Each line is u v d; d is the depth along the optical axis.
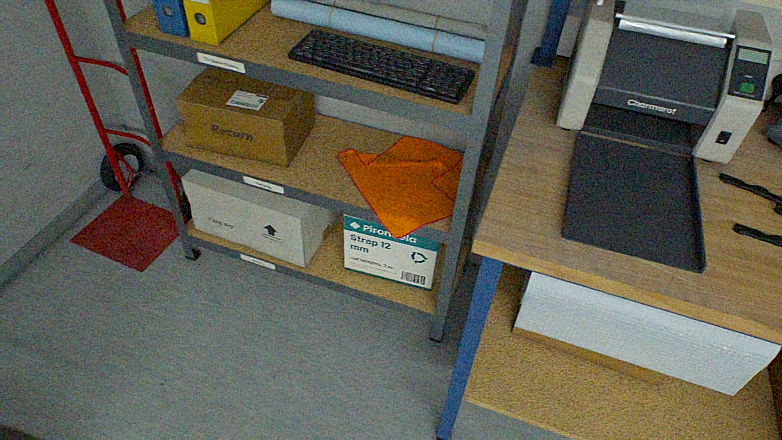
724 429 1.465
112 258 2.031
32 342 1.782
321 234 1.922
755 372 1.159
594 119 1.194
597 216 1.016
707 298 0.902
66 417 1.619
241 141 1.625
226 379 1.729
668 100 1.081
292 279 2.015
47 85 1.879
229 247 1.922
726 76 1.058
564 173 1.105
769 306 0.897
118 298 1.918
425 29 1.380
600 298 1.177
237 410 1.661
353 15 1.418
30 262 2.006
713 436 1.450
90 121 2.103
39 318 1.846
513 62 1.471
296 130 1.652
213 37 1.369
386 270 1.823
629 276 0.926
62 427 1.598
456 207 1.424
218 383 1.718
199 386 1.708
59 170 2.029
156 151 1.691
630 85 1.095
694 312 0.905
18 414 1.617
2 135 1.773
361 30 1.420
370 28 1.409
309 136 1.764
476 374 1.539
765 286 0.927
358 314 1.924
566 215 0.991
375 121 1.828
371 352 1.822
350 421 1.656
